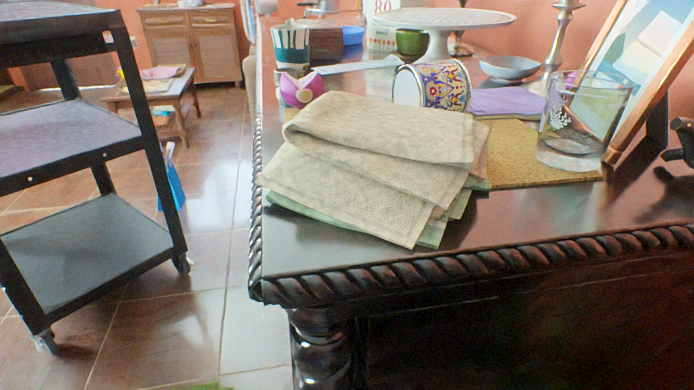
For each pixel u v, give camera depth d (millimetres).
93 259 1521
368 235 360
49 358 1368
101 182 1917
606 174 456
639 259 405
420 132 394
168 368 1329
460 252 341
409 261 335
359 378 481
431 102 531
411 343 407
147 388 1269
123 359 1361
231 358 1360
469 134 391
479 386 476
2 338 1443
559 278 396
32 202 2261
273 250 343
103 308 1563
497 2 1142
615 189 426
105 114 1534
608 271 405
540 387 505
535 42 998
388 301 368
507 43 1115
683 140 419
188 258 1717
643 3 484
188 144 2868
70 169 1193
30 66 4119
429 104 532
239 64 4103
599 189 427
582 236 359
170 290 1644
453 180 362
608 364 506
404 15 833
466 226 370
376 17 823
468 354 437
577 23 857
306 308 356
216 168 2609
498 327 421
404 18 791
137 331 1464
